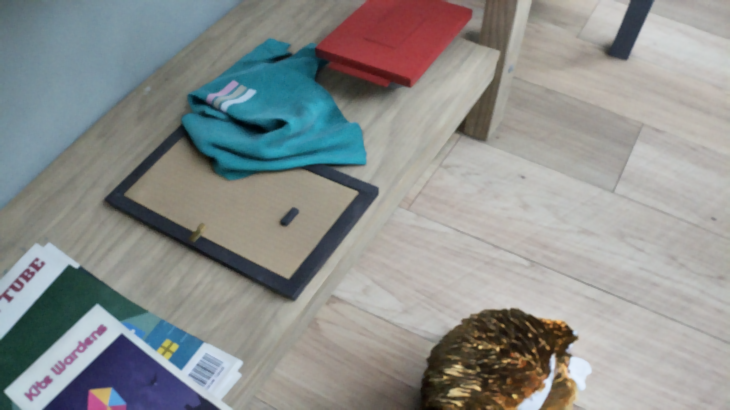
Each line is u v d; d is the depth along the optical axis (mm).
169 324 529
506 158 935
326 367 743
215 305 562
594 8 1171
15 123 622
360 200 609
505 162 930
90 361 506
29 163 669
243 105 687
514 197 890
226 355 510
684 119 976
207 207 612
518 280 807
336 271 596
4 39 556
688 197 878
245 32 807
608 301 781
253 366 524
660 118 978
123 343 517
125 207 615
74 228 620
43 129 665
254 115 670
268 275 561
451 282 810
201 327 548
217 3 833
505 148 948
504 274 814
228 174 633
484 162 932
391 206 668
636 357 730
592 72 1050
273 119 634
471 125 940
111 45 696
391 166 655
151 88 747
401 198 690
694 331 746
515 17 705
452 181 912
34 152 669
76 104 693
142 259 594
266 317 553
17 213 635
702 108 991
